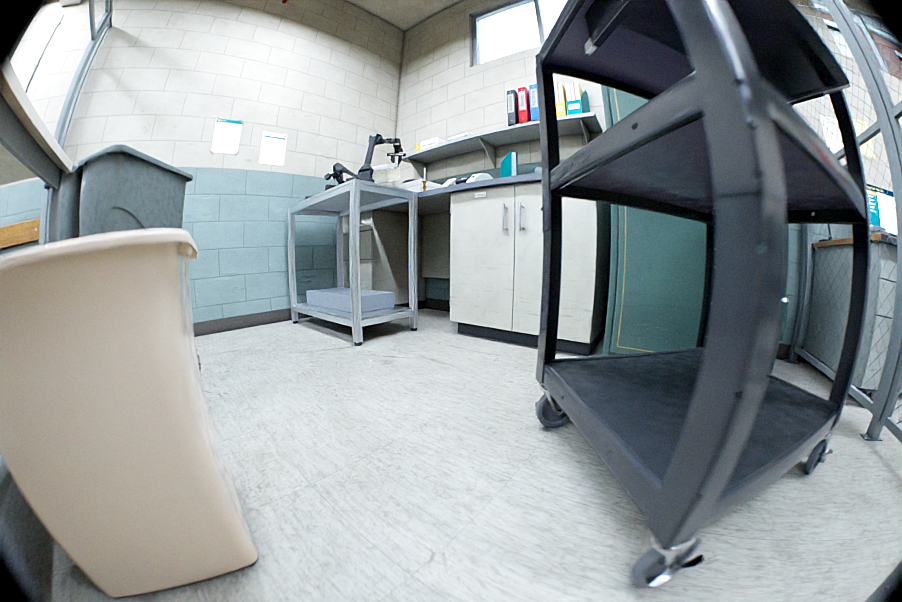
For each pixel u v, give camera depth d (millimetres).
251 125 1564
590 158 424
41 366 77
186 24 765
